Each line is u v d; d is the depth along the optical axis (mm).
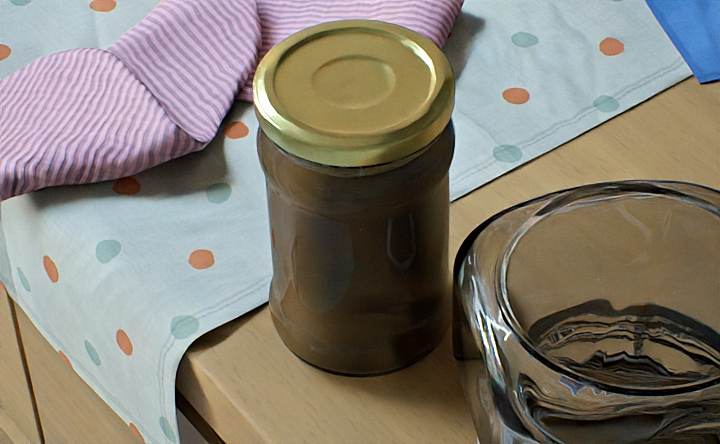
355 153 636
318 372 725
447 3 860
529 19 873
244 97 834
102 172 791
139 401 777
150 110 799
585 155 808
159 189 798
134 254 767
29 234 802
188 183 800
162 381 747
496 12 877
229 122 827
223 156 812
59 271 790
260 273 762
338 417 709
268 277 760
